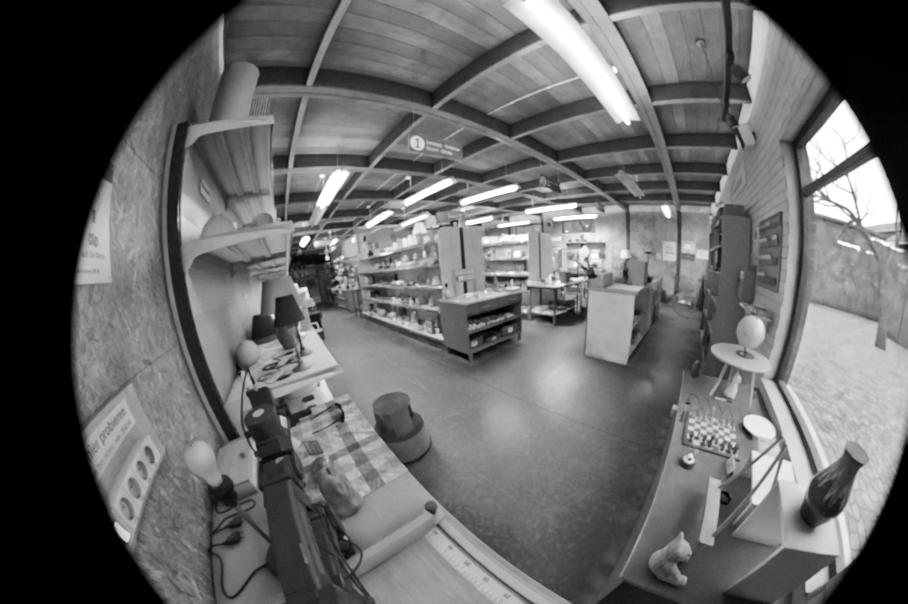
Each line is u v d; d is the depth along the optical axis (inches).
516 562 34.59
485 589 11.38
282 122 48.38
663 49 27.51
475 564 13.35
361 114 64.25
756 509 14.06
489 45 38.59
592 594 26.01
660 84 44.33
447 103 66.57
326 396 81.26
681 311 208.64
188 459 5.89
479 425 77.35
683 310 212.59
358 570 11.13
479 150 108.37
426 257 159.84
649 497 39.25
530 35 32.23
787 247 31.57
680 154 95.49
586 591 26.84
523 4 16.14
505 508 47.36
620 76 46.66
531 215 330.94
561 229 334.96
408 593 10.65
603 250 299.67
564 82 56.08
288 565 5.21
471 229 136.72
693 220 207.58
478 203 252.13
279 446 10.92
